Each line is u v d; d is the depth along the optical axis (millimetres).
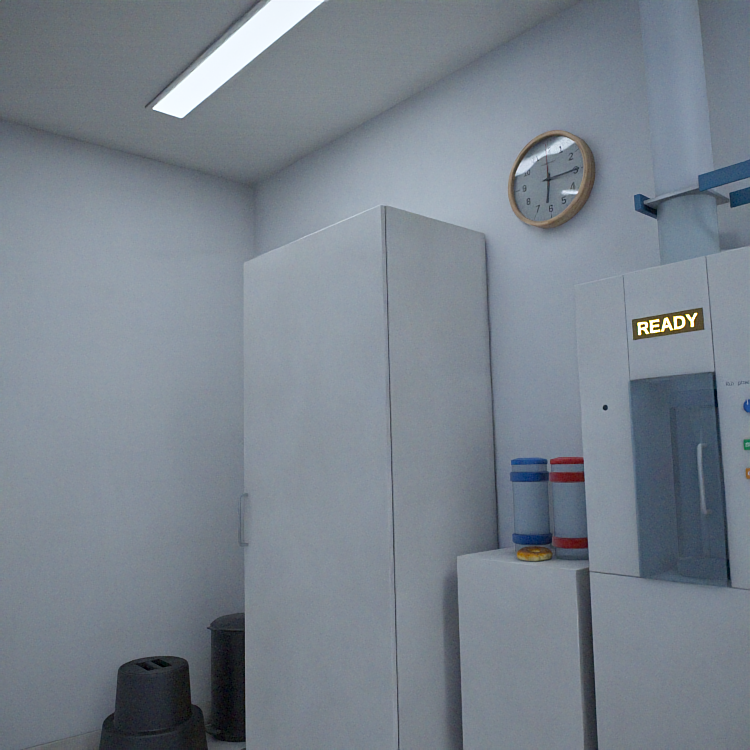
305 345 2365
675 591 1560
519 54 2365
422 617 2053
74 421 2935
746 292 1482
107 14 2202
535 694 1824
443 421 2194
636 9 2043
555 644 1788
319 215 3186
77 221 3026
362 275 2158
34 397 2840
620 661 1649
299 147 3202
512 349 2320
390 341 2080
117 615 2969
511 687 1882
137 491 3082
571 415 2137
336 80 2635
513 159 2361
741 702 1440
